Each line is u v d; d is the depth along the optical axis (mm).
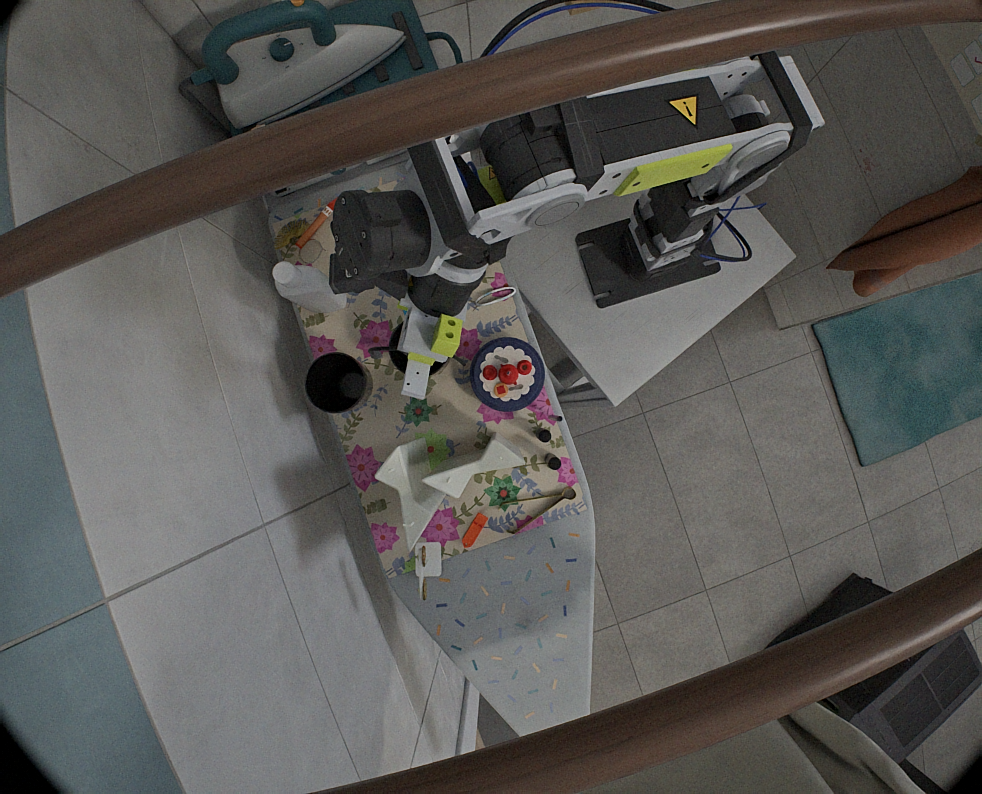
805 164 1289
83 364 370
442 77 87
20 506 275
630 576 1637
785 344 1688
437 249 374
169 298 525
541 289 851
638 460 1662
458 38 959
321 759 489
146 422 425
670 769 501
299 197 818
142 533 374
